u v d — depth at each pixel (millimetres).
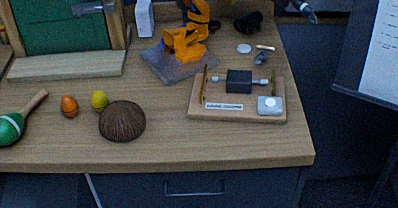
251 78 906
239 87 905
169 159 810
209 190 907
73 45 1073
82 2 982
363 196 1703
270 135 839
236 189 904
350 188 1747
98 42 1066
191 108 893
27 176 1308
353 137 1611
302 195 1750
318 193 1748
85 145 854
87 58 1066
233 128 863
